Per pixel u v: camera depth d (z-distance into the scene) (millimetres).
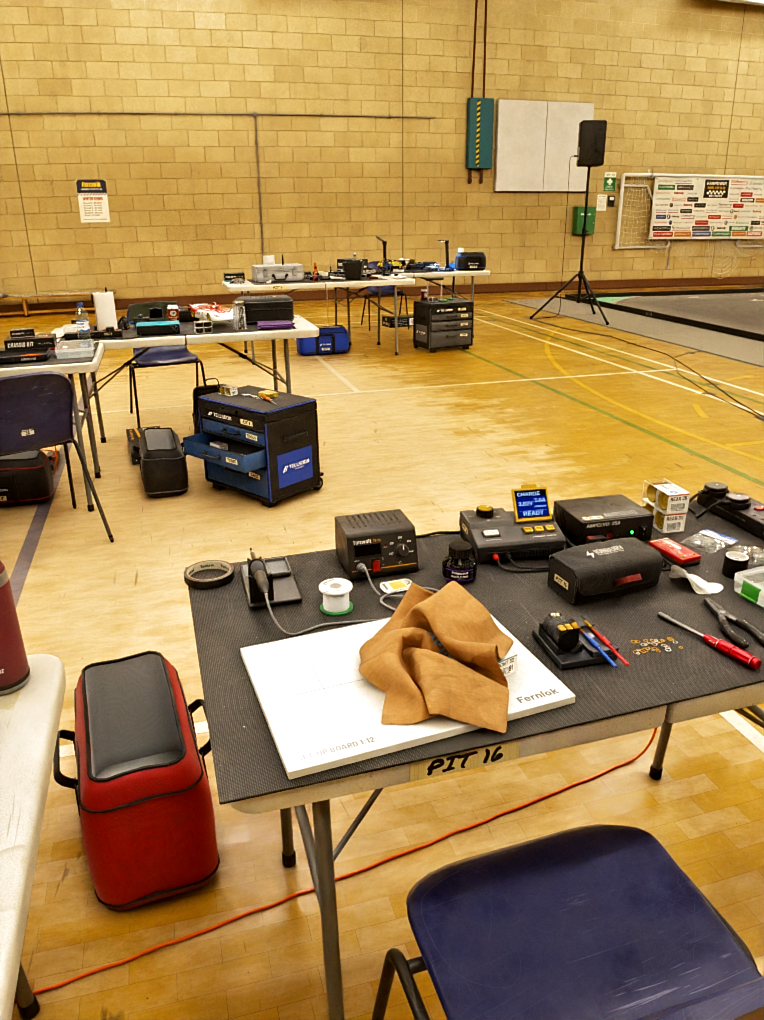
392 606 1262
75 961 1444
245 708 1005
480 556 1394
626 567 1256
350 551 1338
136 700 1908
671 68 12623
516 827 1765
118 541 3343
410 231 12418
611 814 1797
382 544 1352
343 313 10715
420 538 1522
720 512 1603
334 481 4053
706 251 14079
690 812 1796
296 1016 1342
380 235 12310
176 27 10448
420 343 7760
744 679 1050
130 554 3213
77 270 11237
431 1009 1353
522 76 12004
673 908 1029
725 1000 574
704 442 4660
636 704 1002
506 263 13077
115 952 1463
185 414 5441
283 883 1622
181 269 11646
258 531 3431
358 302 11993
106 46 10296
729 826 1751
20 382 2945
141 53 10446
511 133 12212
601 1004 915
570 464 4280
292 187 11663
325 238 12081
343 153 11688
